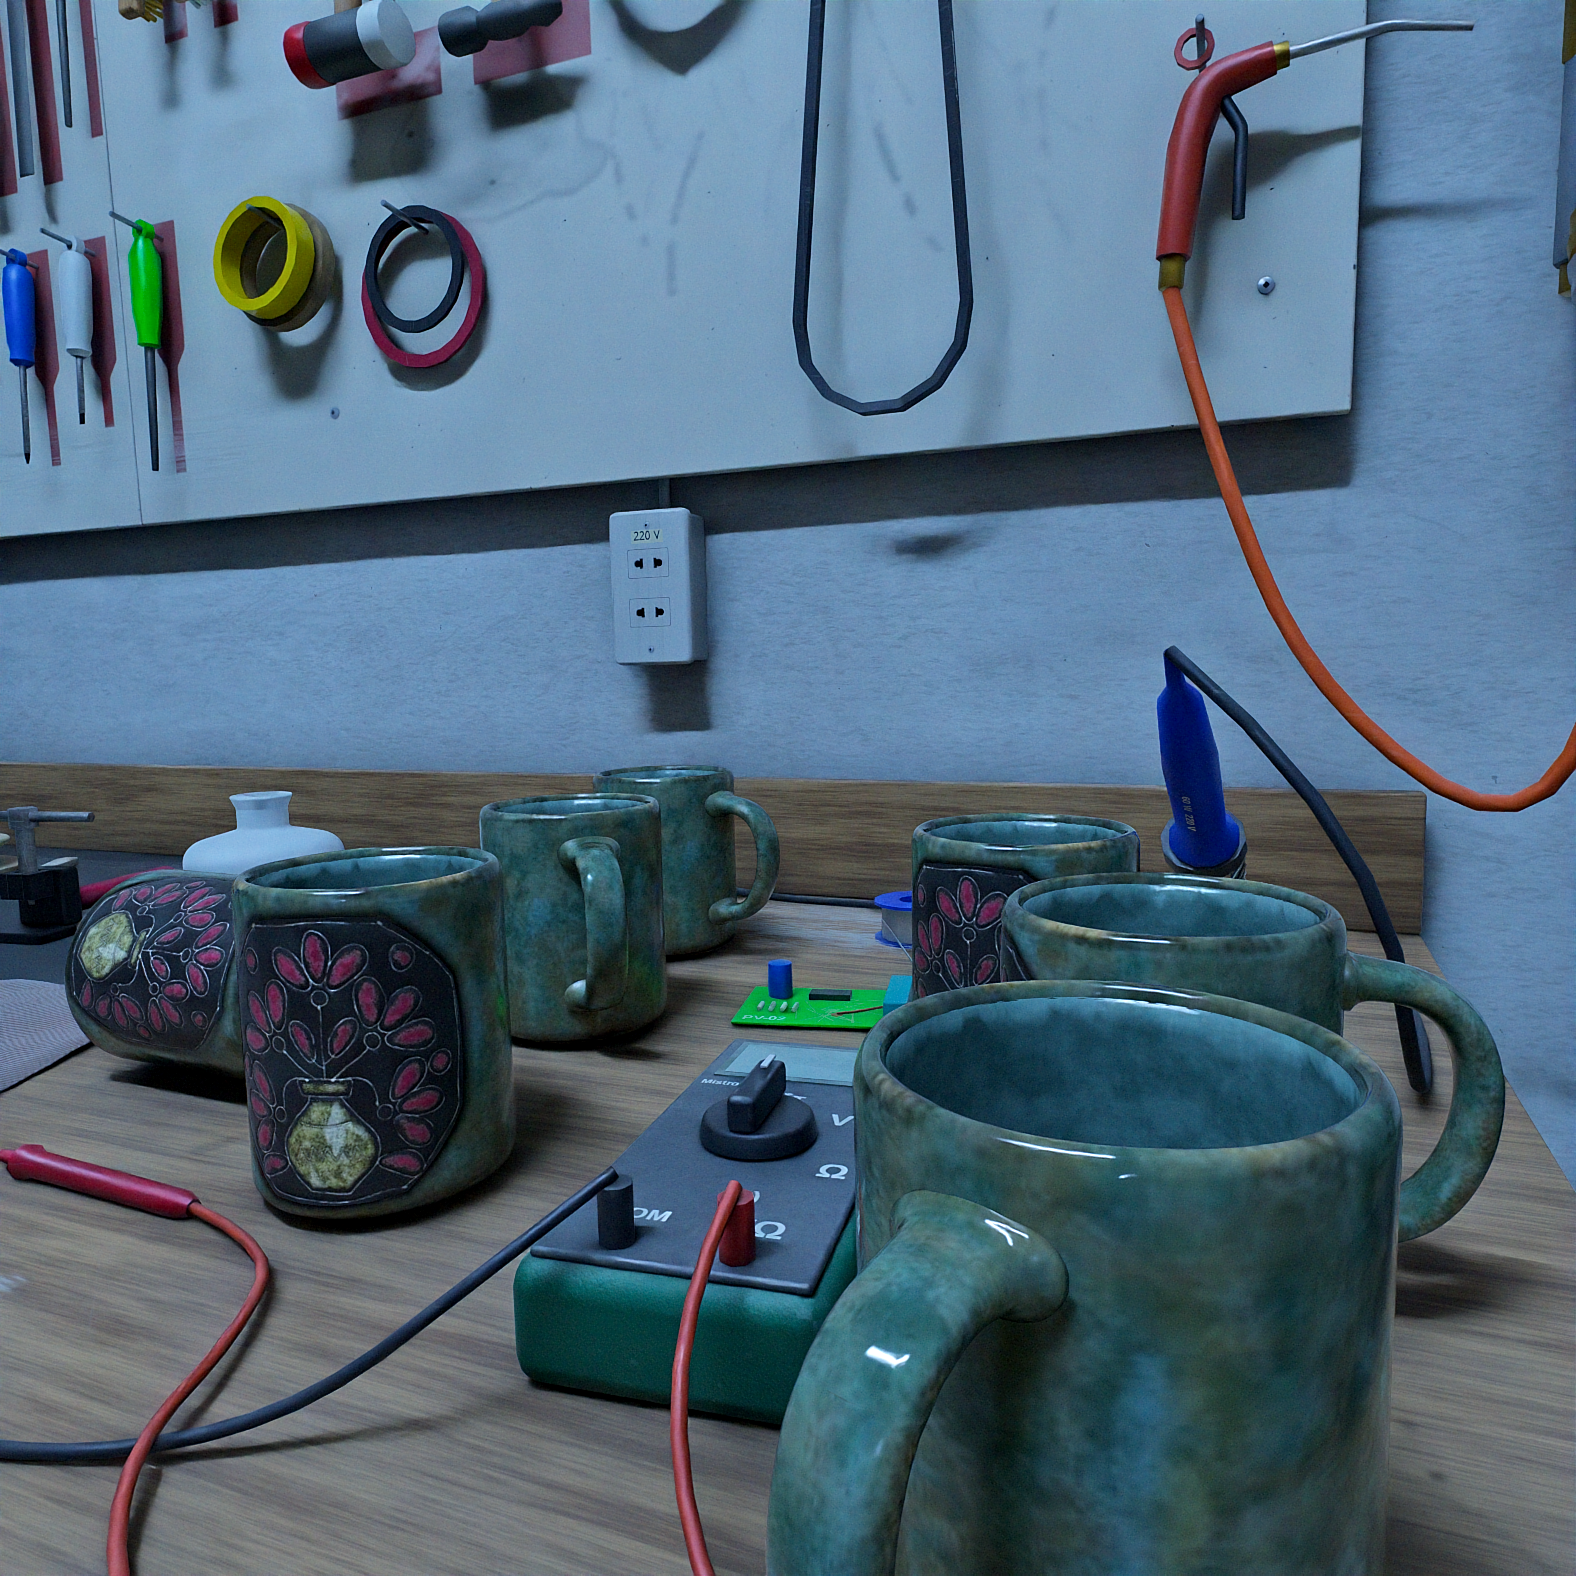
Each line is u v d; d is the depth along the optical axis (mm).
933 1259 152
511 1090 399
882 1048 196
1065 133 726
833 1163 321
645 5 825
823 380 770
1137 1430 153
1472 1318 302
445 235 890
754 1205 269
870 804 830
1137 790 756
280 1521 239
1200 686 440
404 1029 355
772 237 808
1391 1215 164
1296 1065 203
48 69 1057
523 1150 418
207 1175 404
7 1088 493
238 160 985
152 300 1009
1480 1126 282
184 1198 370
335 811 1029
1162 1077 226
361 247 946
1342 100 666
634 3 828
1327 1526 159
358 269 950
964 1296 146
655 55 826
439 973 360
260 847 794
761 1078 337
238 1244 355
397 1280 332
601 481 885
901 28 757
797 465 828
